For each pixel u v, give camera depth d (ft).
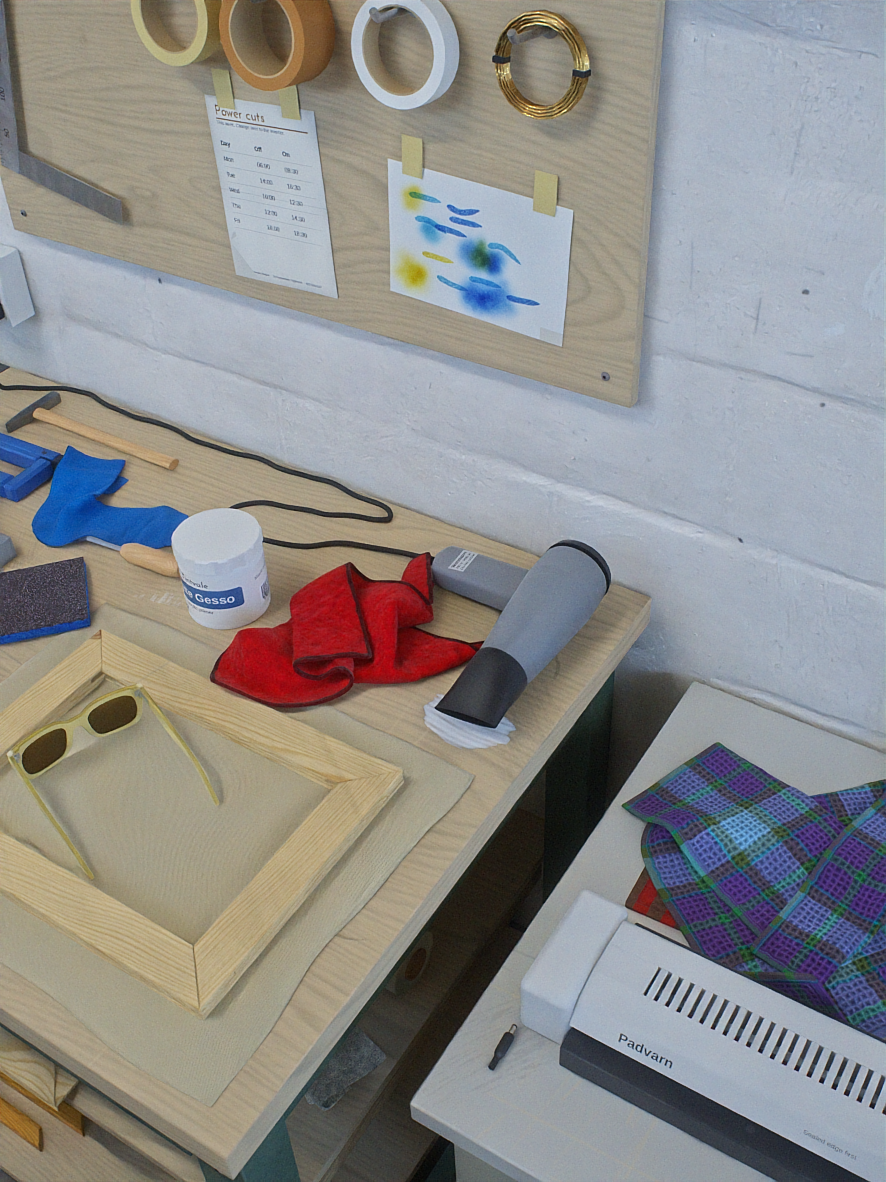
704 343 3.956
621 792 4.372
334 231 4.432
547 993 3.518
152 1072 3.272
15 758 3.909
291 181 4.400
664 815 4.196
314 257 4.550
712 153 3.587
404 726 4.195
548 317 4.138
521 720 4.199
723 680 4.779
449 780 4.002
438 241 4.203
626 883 4.082
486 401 4.605
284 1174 3.708
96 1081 3.330
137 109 4.605
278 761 4.067
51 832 3.891
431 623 4.578
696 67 3.465
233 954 3.472
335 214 4.384
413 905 3.654
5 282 5.579
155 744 4.161
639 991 3.509
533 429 4.559
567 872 4.123
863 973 3.775
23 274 5.651
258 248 4.675
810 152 3.431
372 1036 4.912
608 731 5.088
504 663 4.122
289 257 4.618
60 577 4.770
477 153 3.925
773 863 4.064
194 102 4.436
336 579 4.592
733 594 4.490
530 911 6.460
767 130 3.466
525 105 3.653
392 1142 5.573
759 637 4.543
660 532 4.502
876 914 3.884
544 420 4.507
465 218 4.090
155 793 4.001
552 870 5.582
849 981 3.756
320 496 5.189
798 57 3.299
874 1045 3.358
